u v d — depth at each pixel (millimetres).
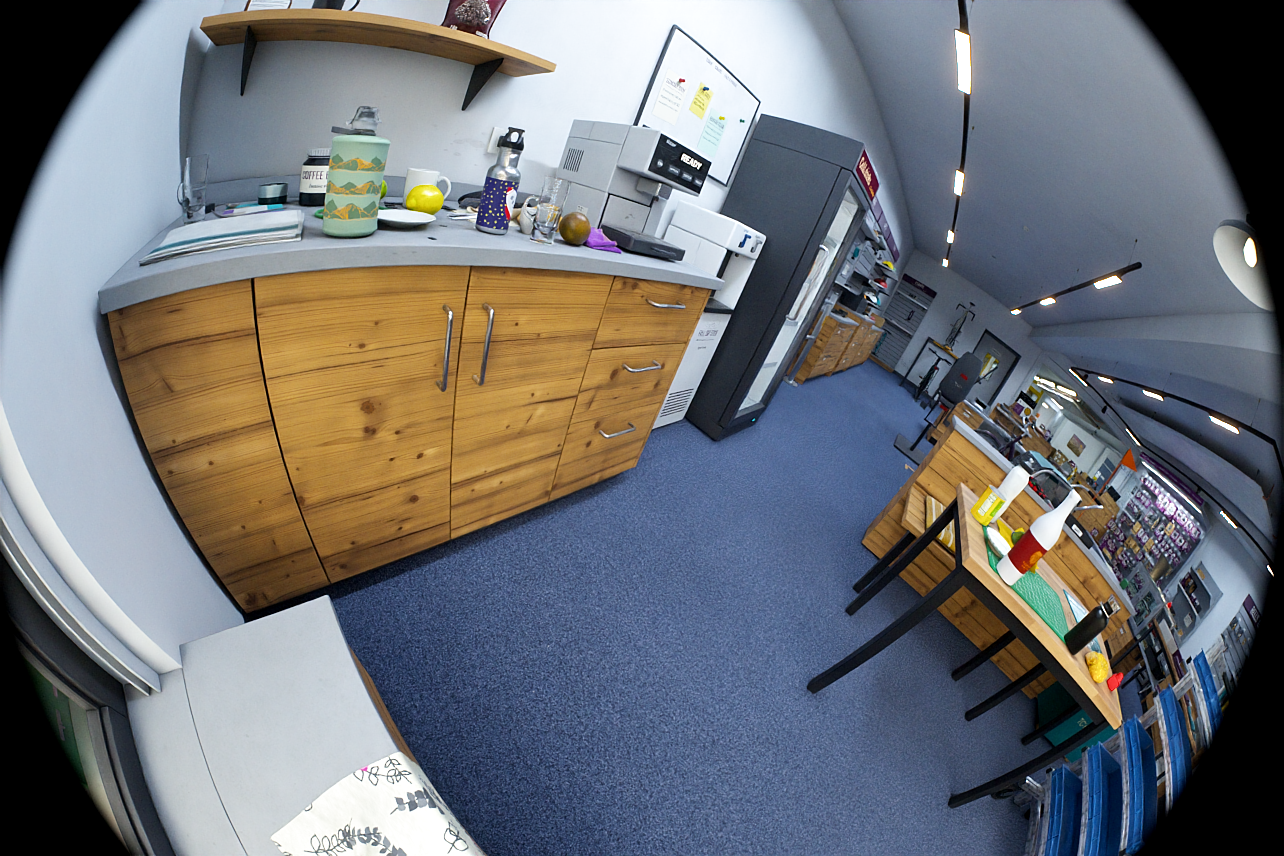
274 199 515
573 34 803
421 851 234
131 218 175
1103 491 4051
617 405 1221
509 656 907
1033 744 857
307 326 449
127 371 217
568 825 589
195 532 408
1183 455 1509
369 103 611
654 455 1893
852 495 2272
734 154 1618
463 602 982
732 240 1479
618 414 1258
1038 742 862
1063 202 1400
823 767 831
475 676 826
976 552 698
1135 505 3114
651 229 1140
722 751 842
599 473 1416
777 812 699
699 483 1831
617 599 1177
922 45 1094
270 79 371
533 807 604
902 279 7126
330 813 217
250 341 384
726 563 1460
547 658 941
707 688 1003
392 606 879
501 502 1095
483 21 544
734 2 960
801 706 1011
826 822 671
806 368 3722
